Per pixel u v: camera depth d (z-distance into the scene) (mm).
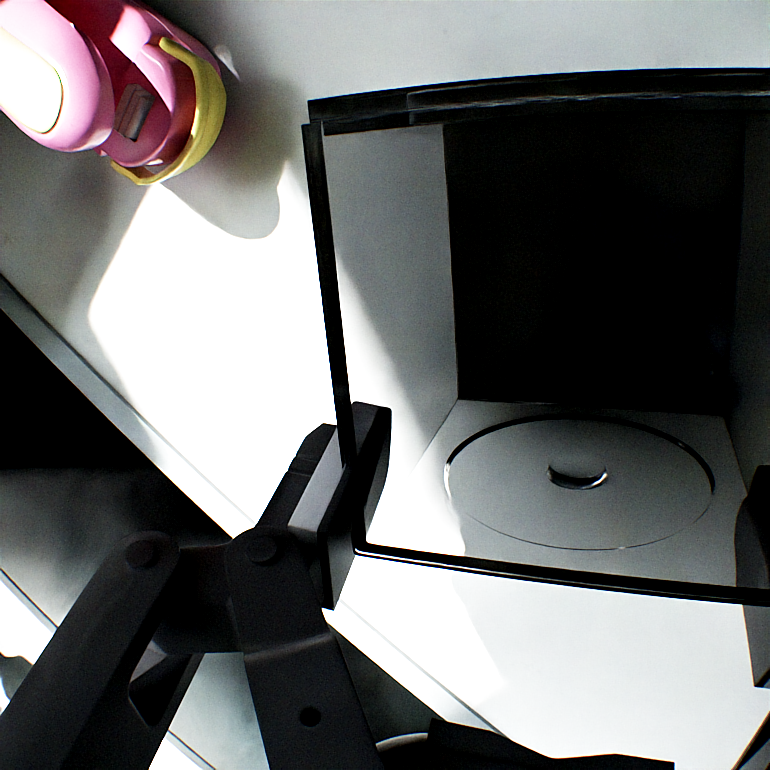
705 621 178
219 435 221
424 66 148
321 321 188
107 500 299
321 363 193
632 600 185
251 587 89
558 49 135
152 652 100
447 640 219
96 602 86
